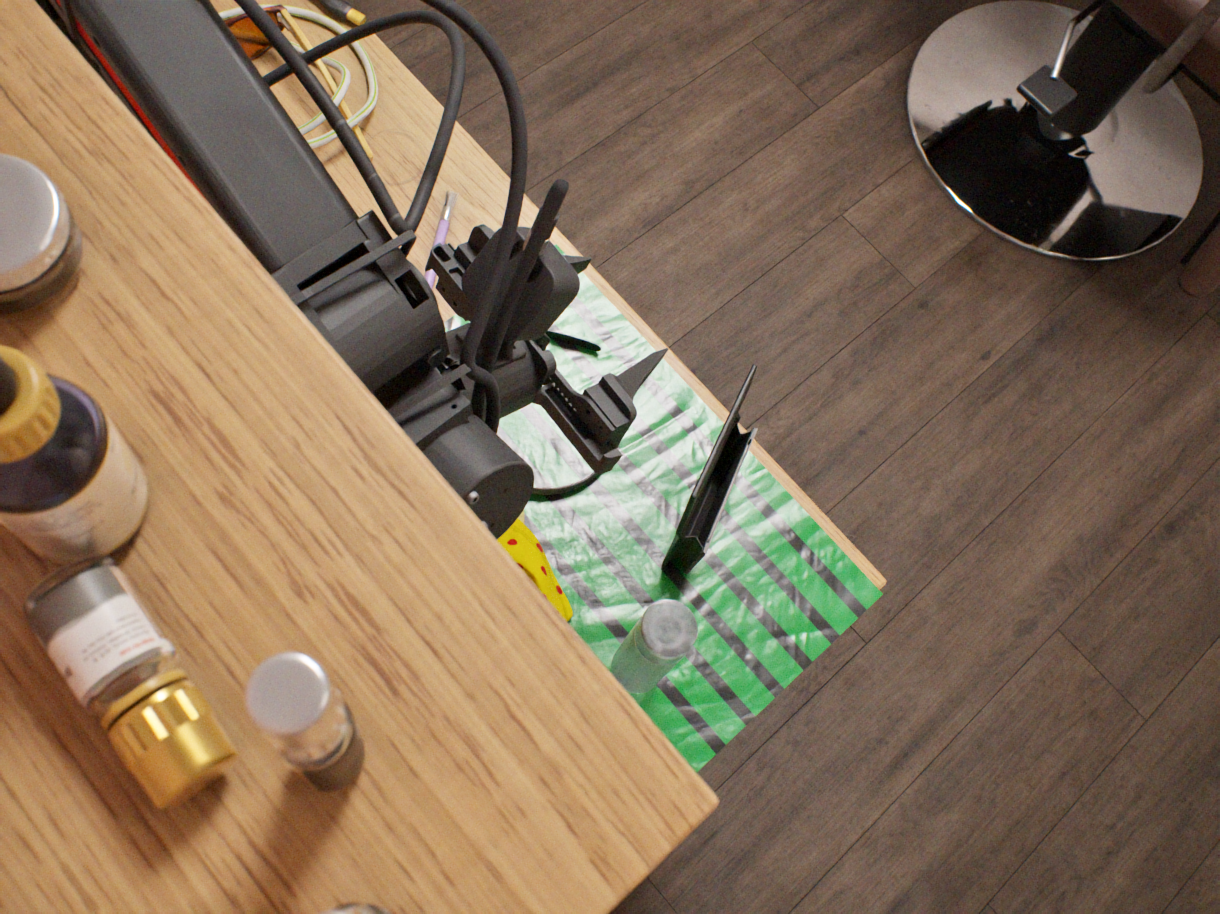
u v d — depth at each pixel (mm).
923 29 2190
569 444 908
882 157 2063
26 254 306
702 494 900
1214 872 1666
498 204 982
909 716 1689
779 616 879
